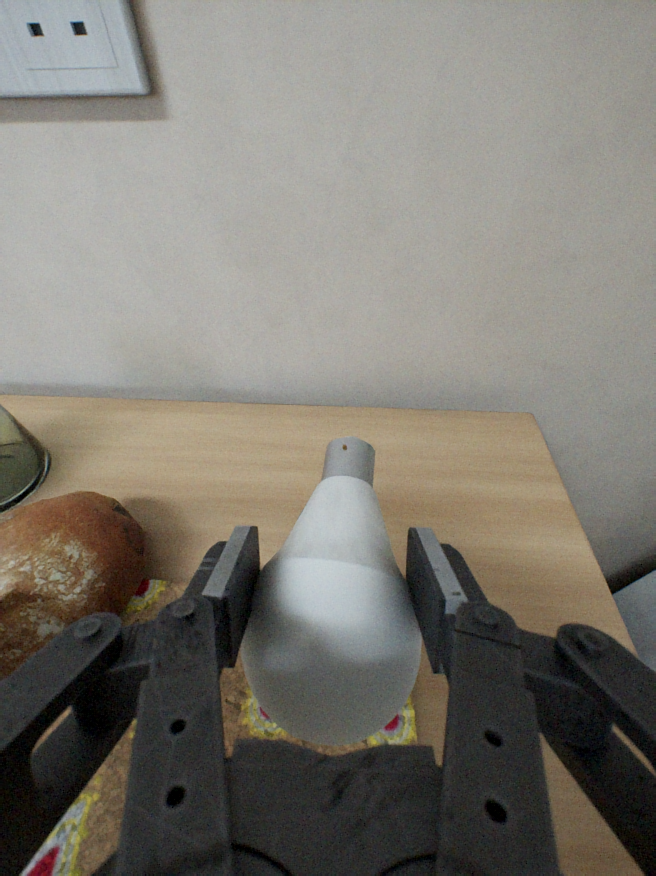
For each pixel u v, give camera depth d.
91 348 0.342
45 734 0.185
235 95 0.203
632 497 0.457
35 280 0.295
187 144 0.222
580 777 0.071
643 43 0.179
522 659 0.077
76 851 0.159
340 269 0.271
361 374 0.343
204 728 0.055
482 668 0.069
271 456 0.301
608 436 0.380
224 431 0.319
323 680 0.098
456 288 0.276
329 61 0.191
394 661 0.103
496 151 0.214
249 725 0.185
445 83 0.194
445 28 0.180
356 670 0.098
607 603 0.223
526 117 0.202
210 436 0.316
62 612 0.179
